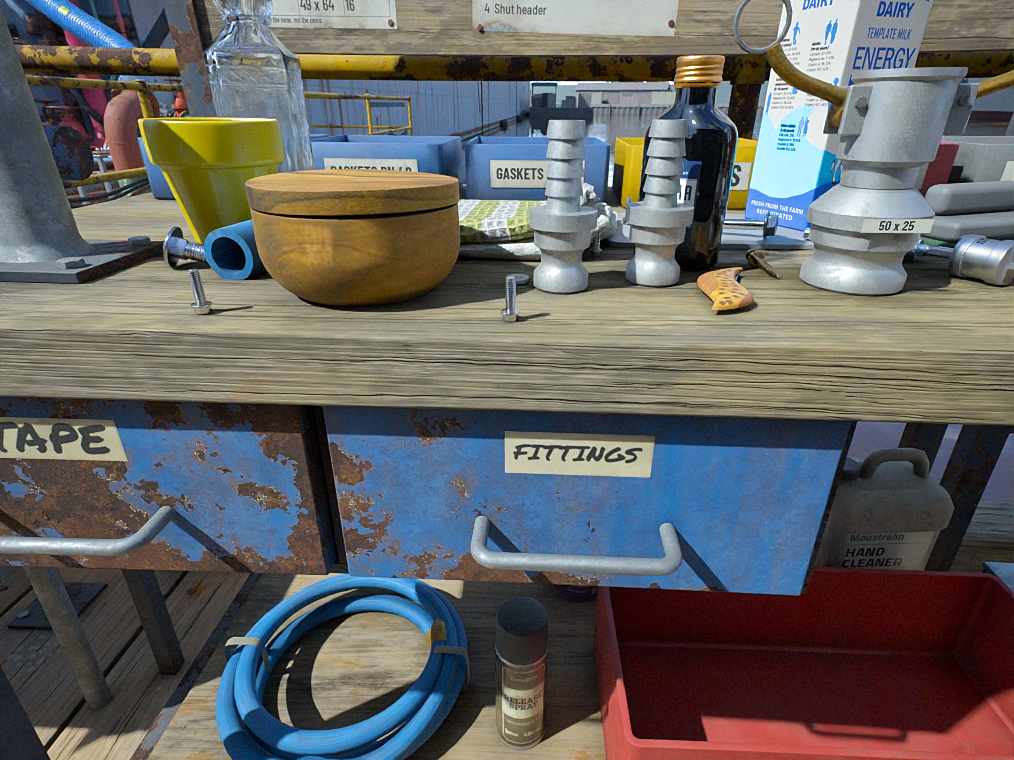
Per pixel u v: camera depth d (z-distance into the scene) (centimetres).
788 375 30.8
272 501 38.0
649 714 77.6
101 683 105.1
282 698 80.3
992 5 75.0
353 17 78.6
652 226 37.3
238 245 42.6
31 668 113.5
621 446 34.8
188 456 36.7
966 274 40.6
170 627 109.6
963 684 82.5
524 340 30.7
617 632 86.9
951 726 77.0
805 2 50.6
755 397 31.4
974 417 31.3
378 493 37.3
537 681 69.4
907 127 33.7
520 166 67.5
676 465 35.2
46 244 41.4
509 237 44.6
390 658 86.0
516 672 67.8
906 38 49.3
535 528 37.9
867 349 30.0
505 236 44.5
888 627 84.9
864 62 48.8
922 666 84.9
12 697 54.5
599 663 79.8
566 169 35.0
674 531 36.6
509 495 36.9
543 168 67.6
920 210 35.4
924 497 84.6
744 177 66.3
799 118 52.8
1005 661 78.1
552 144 34.9
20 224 40.3
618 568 33.9
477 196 69.1
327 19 78.9
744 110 96.7
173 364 32.3
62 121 802.5
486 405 32.5
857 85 34.1
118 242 46.8
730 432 34.0
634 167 66.6
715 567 38.6
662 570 33.8
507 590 97.9
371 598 93.1
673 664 84.5
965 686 82.2
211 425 35.6
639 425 34.1
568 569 34.1
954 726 77.0
